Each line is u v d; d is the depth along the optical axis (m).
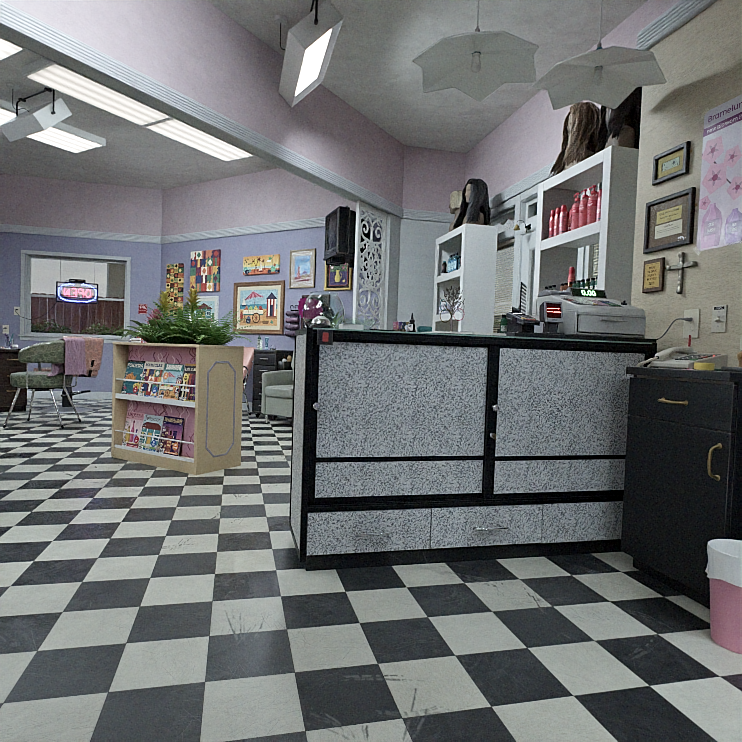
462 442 2.321
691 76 2.494
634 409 2.278
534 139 5.044
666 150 2.629
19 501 2.988
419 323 6.529
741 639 1.670
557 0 3.703
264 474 3.825
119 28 3.288
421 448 2.278
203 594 1.951
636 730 1.314
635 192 3.254
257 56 4.282
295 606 1.885
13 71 4.955
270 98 4.430
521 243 5.227
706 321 2.381
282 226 7.296
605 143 3.516
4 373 6.508
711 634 1.764
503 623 1.817
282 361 6.637
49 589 1.947
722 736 1.304
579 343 2.400
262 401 6.317
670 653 1.667
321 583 2.077
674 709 1.399
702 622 1.873
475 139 6.144
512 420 2.349
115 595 1.919
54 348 5.403
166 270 8.552
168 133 6.073
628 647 1.693
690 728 1.328
